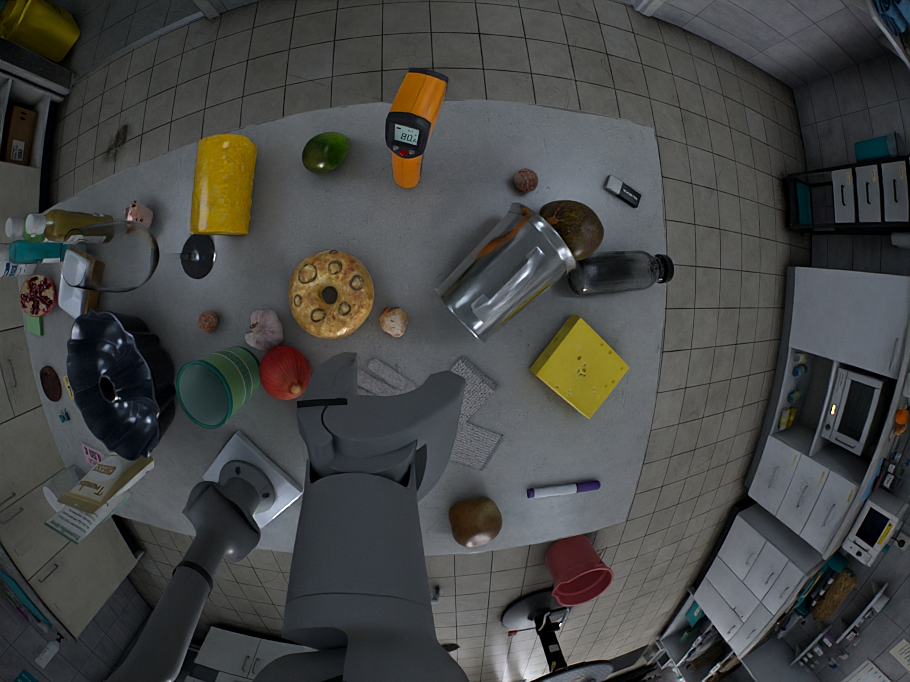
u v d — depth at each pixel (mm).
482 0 952
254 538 376
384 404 194
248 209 365
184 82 938
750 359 1397
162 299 410
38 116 718
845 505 758
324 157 343
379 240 418
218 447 468
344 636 88
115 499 440
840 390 924
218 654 1356
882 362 657
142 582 1570
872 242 800
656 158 406
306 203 400
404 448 180
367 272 406
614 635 1928
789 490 1172
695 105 1082
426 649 84
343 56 995
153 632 141
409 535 134
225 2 800
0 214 626
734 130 1109
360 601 93
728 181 1174
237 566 1500
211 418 362
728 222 1221
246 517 392
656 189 418
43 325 392
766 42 774
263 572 1511
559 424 488
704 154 1142
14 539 566
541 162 405
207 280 411
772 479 1328
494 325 370
